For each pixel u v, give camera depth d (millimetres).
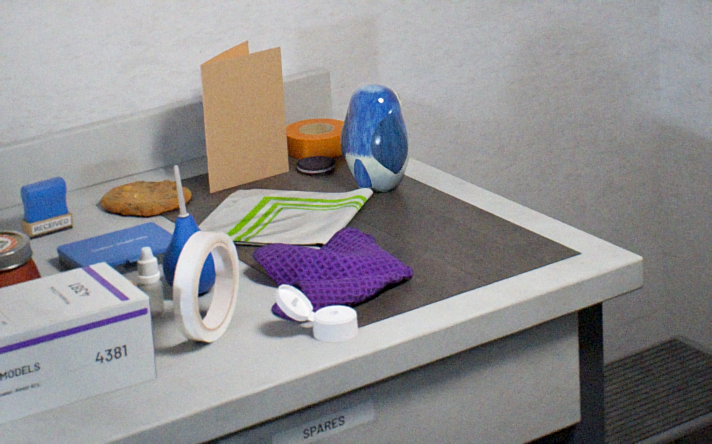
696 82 2700
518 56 2600
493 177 2615
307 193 2154
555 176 2681
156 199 2145
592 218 2737
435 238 2017
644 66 2740
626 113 2737
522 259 1951
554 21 2626
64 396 1682
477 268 1934
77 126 2214
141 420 1650
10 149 2155
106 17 2227
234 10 2326
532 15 2601
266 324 1830
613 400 2565
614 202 2757
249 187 2192
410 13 2481
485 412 1884
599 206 2741
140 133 2248
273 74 2199
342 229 2008
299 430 1754
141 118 2245
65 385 1680
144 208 2117
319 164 2228
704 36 2668
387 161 2126
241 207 2119
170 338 1809
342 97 2444
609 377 2631
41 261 2009
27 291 1728
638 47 2727
